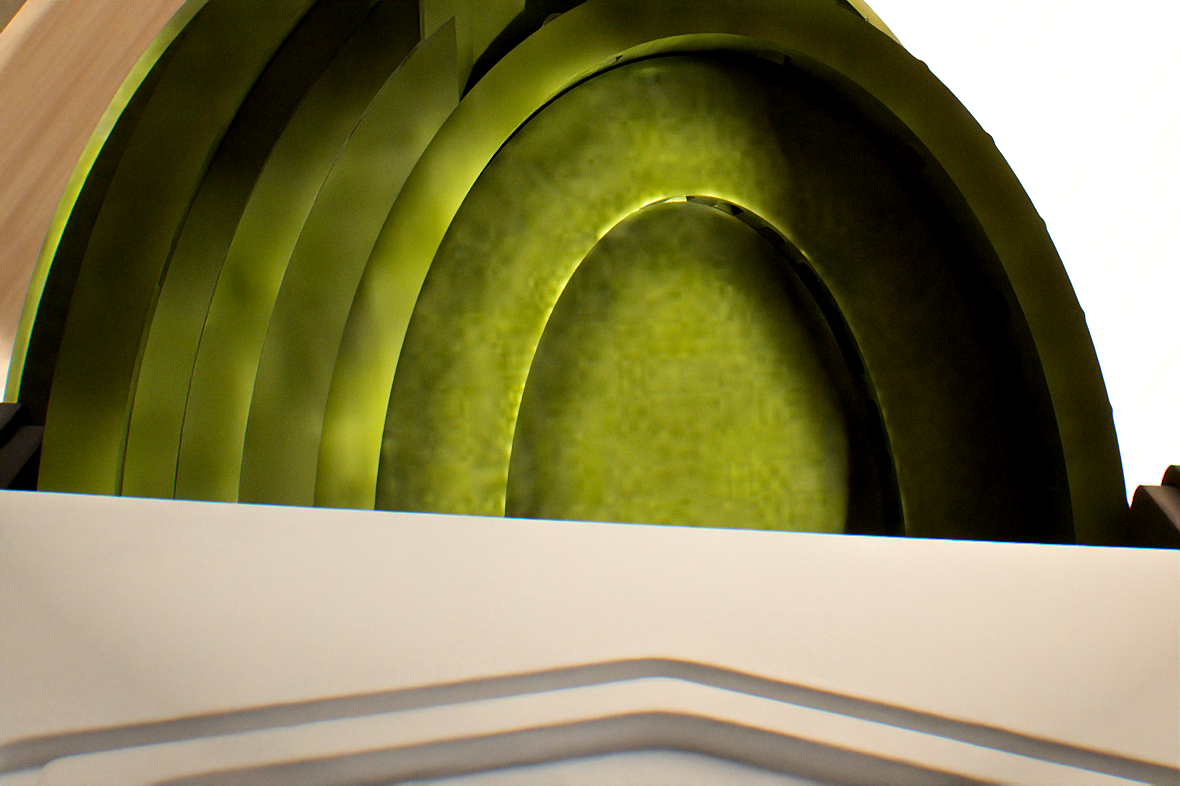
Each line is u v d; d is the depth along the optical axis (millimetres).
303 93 158
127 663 82
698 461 181
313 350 164
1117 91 257
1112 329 252
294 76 158
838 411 182
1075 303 170
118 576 91
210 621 87
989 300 176
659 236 182
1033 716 82
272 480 162
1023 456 178
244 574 92
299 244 164
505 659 84
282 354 163
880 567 98
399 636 86
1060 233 254
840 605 93
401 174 166
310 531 99
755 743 79
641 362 181
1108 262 253
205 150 149
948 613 93
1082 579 98
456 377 173
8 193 258
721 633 88
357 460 163
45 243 199
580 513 179
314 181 160
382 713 81
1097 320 252
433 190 166
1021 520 177
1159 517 164
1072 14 259
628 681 83
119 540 96
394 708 81
